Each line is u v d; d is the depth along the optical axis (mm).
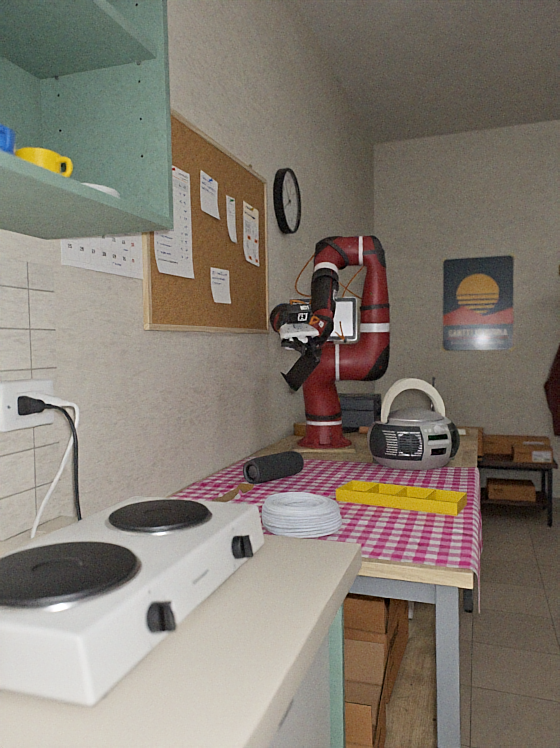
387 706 1708
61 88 1110
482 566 3272
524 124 4327
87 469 1286
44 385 1086
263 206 2284
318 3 2754
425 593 1086
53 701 577
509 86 3684
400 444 1801
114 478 1380
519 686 2150
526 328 4391
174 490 1649
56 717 552
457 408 4578
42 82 1122
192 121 1750
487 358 4489
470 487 1615
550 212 4301
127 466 1430
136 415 1466
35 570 689
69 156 1112
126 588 651
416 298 4633
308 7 2784
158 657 651
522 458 3985
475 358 4516
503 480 4248
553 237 4303
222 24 1953
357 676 1626
